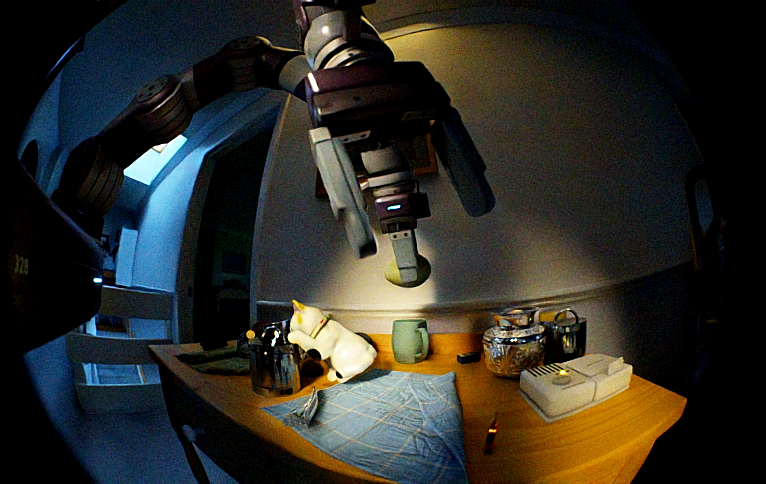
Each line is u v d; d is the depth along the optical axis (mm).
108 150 140
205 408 194
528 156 516
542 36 519
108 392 472
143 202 2405
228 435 198
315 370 378
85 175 107
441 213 593
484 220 543
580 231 422
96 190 135
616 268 351
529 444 106
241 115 1260
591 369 144
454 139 138
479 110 601
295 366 288
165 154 1963
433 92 129
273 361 265
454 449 117
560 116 479
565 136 468
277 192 871
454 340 479
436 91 130
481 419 176
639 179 323
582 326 221
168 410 291
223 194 2749
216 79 218
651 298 261
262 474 165
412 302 576
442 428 157
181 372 254
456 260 553
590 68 408
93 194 132
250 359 271
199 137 1509
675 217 218
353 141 155
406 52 789
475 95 616
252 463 174
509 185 529
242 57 218
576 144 449
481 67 625
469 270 535
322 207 756
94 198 136
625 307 314
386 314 585
